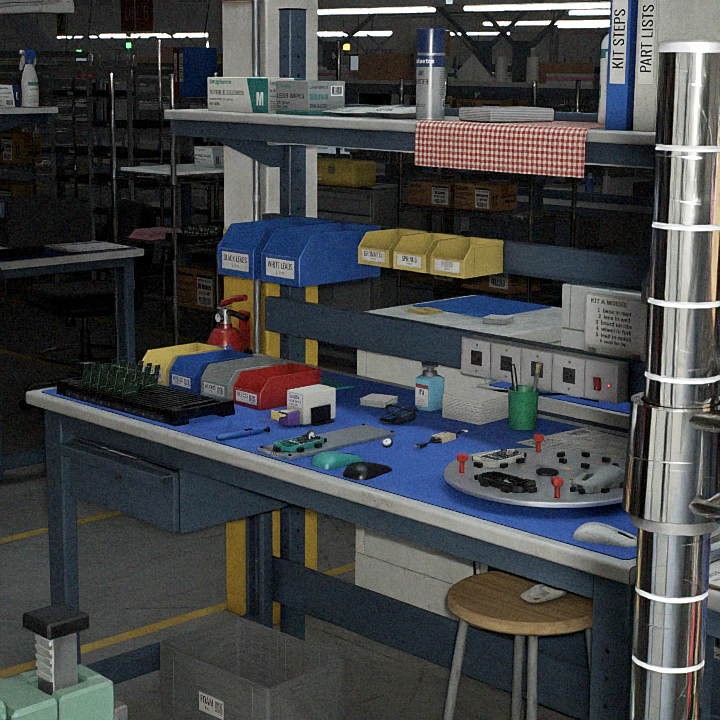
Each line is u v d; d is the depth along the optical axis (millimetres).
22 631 4585
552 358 3457
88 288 7389
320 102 3672
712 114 489
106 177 10533
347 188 8331
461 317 4491
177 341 6622
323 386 3522
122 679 4027
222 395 3703
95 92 9982
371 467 3038
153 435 3433
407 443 3309
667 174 497
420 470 3092
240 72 4394
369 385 3894
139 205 7331
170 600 4857
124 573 5107
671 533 513
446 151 3266
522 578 3225
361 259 3704
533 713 3010
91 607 4790
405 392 3815
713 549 2612
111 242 6855
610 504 2787
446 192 7813
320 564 5214
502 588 3163
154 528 5598
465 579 3216
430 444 3302
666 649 524
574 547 2617
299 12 4066
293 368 3788
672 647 523
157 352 3964
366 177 8470
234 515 3576
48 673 1302
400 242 3630
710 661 2500
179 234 6689
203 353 3911
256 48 4295
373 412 3597
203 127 3891
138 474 3476
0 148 6498
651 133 2899
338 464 3110
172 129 6443
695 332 502
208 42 9573
